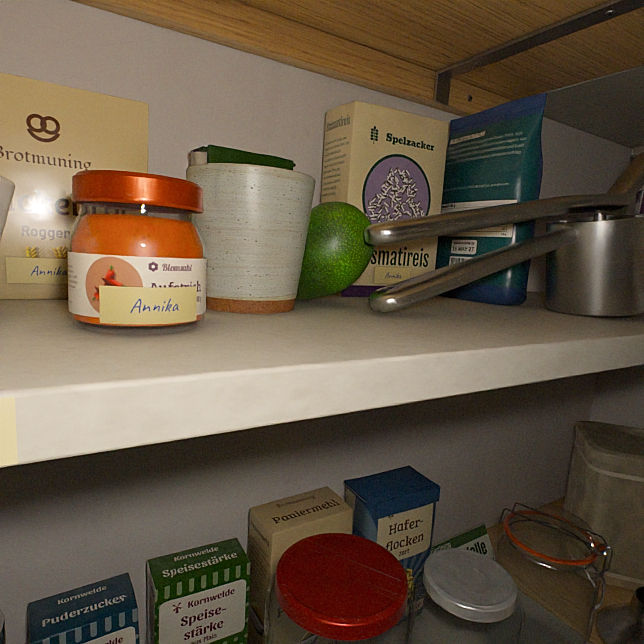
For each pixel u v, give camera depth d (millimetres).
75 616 368
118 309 192
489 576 408
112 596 392
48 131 279
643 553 618
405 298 311
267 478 521
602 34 418
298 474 543
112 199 188
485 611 368
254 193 268
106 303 192
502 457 755
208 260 283
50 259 289
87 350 169
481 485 737
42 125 277
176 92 405
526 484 807
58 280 294
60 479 407
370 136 419
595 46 442
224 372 152
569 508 712
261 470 515
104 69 374
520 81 540
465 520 730
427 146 451
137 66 386
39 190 282
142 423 140
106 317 193
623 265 373
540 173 432
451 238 492
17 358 152
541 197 697
